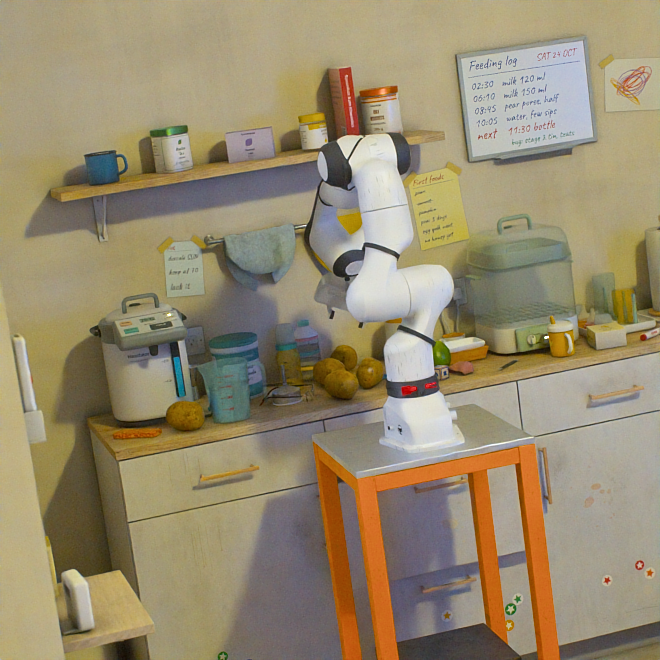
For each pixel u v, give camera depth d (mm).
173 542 4366
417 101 4890
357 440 4075
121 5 4623
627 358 4659
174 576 4378
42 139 4610
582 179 5063
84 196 4461
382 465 3823
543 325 4749
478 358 4765
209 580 4405
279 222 4823
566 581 4691
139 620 2617
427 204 4937
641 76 5072
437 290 3957
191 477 4357
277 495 4427
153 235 4728
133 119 4672
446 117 4921
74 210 4659
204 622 4416
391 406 3989
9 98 4572
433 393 3969
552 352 4668
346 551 4214
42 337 4679
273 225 4819
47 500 4741
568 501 4661
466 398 4539
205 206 4758
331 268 4354
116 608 2687
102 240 4685
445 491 4497
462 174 4956
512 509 4557
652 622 4782
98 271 4699
